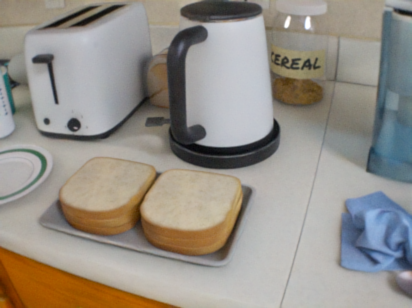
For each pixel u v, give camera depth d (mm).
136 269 449
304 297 404
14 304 705
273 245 473
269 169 608
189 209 474
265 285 422
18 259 563
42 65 643
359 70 854
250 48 555
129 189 511
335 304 391
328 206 528
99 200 494
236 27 535
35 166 622
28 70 661
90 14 718
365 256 439
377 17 800
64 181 603
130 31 722
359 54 837
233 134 596
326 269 435
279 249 467
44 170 607
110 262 459
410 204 517
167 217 463
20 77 923
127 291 462
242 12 535
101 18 678
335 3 819
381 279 413
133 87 758
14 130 758
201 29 529
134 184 520
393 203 518
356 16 816
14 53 1170
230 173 604
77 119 672
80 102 659
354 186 561
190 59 569
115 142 697
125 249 478
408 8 483
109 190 510
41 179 586
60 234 502
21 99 890
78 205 487
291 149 653
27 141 716
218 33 536
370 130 696
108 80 673
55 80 649
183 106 531
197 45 553
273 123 665
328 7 829
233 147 606
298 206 532
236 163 606
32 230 507
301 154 639
